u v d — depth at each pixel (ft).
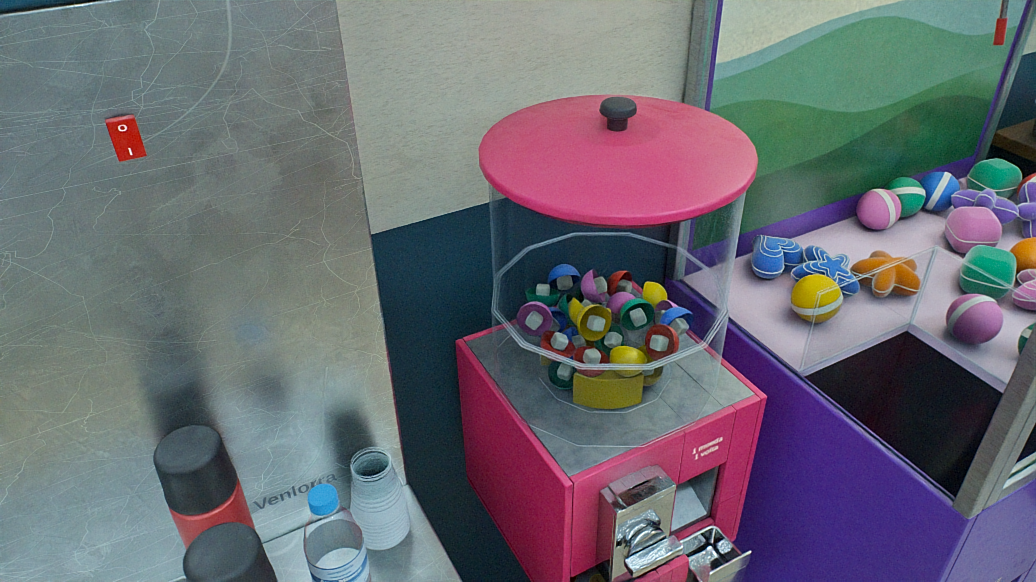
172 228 2.515
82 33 2.125
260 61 2.386
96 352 2.602
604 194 2.666
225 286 2.707
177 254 2.567
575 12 3.528
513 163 2.870
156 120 2.327
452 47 3.325
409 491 3.620
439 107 3.439
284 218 2.686
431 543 3.386
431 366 4.194
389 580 3.241
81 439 2.737
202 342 2.774
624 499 3.157
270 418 3.088
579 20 3.559
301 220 2.720
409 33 3.203
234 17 2.288
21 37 2.063
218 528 2.415
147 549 3.121
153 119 2.322
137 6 2.155
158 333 2.675
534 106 3.336
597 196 2.661
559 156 2.846
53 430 2.669
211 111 2.390
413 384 4.197
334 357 3.088
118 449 2.828
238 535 2.392
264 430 3.103
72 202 2.330
